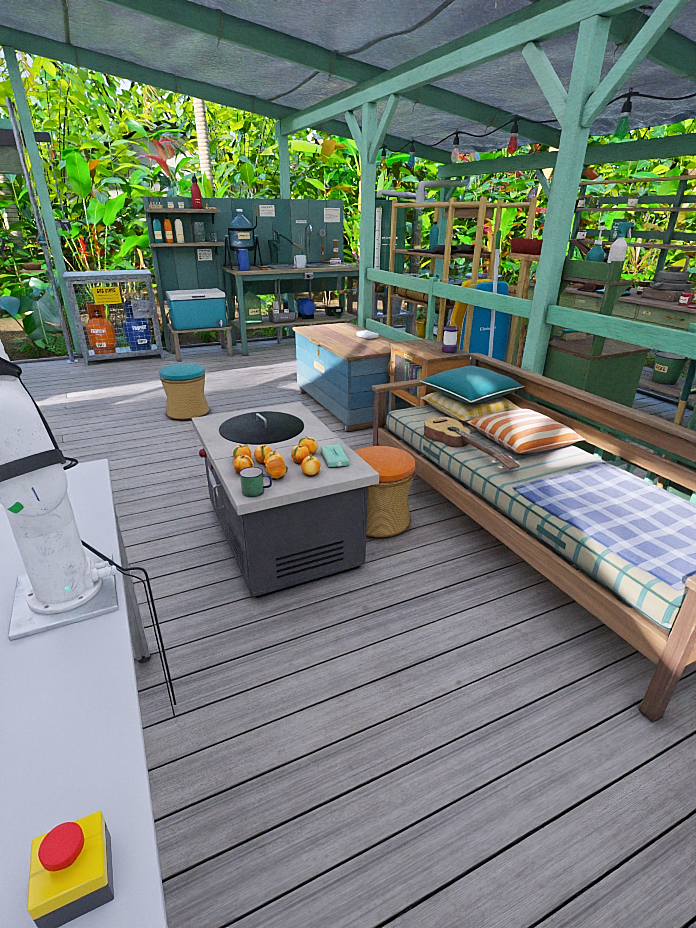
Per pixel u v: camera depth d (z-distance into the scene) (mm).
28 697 743
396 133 5613
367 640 1859
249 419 2448
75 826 517
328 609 2003
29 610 889
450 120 4783
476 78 3509
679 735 1528
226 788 1380
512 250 2739
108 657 811
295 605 2022
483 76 3441
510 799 1358
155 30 3624
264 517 1881
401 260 5892
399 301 6010
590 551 1715
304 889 1174
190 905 1146
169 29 3575
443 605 2027
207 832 1281
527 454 2361
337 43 3281
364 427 3660
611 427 2280
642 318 3716
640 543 1719
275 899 1166
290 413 2567
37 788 627
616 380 2626
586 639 1871
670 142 3875
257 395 4327
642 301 3663
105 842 542
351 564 2181
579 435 2389
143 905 522
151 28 3598
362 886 1180
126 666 795
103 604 904
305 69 3949
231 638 1863
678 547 1700
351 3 2637
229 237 5260
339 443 2238
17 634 840
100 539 1102
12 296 6349
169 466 3113
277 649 1818
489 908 1145
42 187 4677
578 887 1181
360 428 3648
